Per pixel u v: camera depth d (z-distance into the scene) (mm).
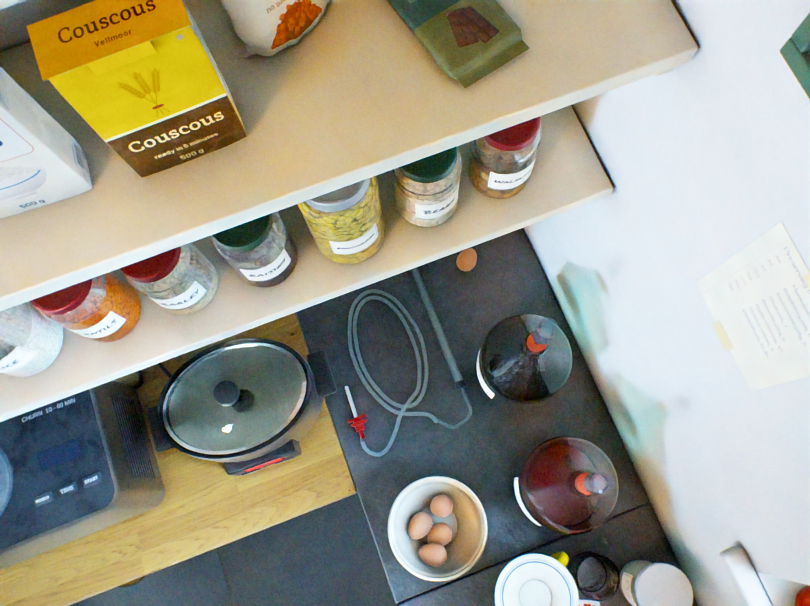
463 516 1327
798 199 606
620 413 1327
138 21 490
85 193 643
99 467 1182
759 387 785
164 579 2190
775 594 967
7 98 519
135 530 1367
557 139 990
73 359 931
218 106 590
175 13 490
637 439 1284
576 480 1061
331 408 1417
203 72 544
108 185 644
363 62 669
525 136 833
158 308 946
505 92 653
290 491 1375
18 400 918
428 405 1410
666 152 798
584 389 1405
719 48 636
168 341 932
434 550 1269
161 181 643
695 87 695
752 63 600
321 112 656
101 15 493
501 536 1334
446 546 1322
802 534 814
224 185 639
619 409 1324
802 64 515
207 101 578
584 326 1348
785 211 629
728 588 1109
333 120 653
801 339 675
